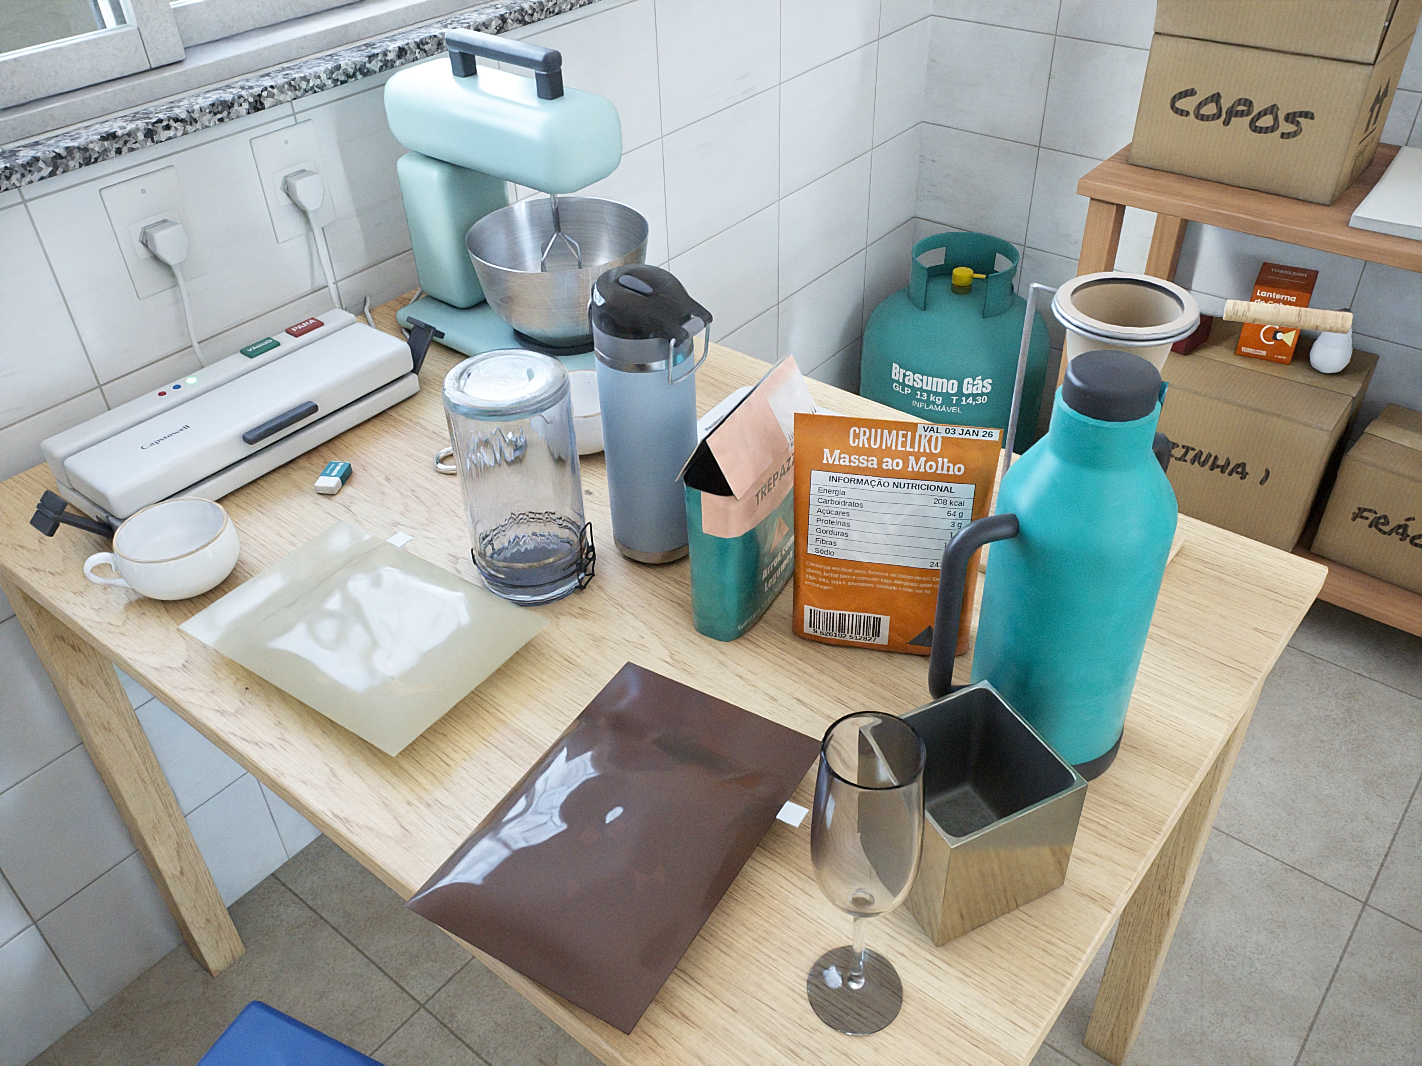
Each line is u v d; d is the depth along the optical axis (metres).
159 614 1.015
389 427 1.240
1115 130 2.143
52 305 1.177
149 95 1.183
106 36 1.150
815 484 0.885
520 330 1.269
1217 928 1.601
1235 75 1.690
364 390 1.224
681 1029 0.704
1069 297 0.898
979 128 2.308
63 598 1.036
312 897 1.683
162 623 1.006
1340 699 1.922
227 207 1.282
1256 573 1.013
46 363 1.194
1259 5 1.619
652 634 0.976
